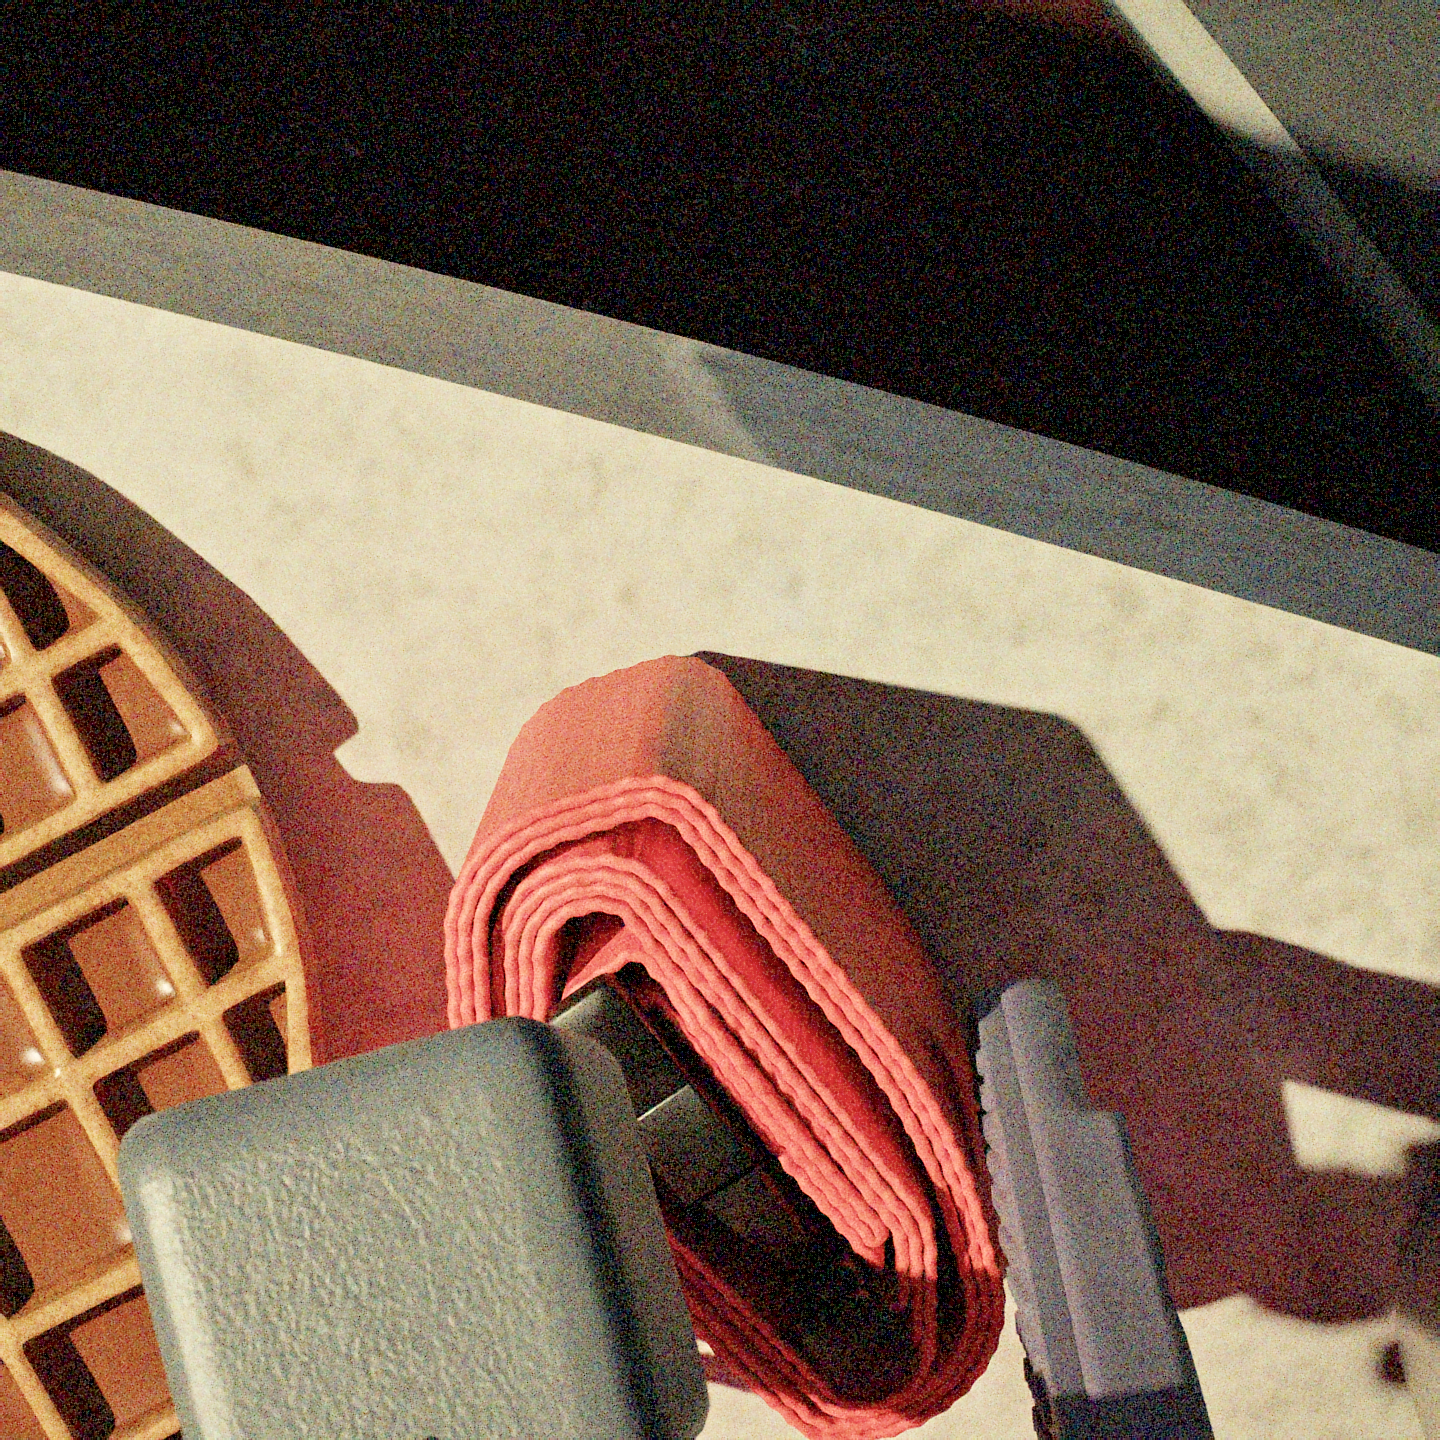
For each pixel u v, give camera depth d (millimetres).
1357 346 1108
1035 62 1080
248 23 1093
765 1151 282
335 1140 116
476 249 1119
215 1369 114
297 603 320
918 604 316
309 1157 116
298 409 313
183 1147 117
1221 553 331
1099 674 317
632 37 1087
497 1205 114
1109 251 1103
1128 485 352
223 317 313
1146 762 320
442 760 326
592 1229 114
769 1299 291
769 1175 279
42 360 313
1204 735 319
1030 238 1103
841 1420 292
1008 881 326
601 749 282
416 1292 114
